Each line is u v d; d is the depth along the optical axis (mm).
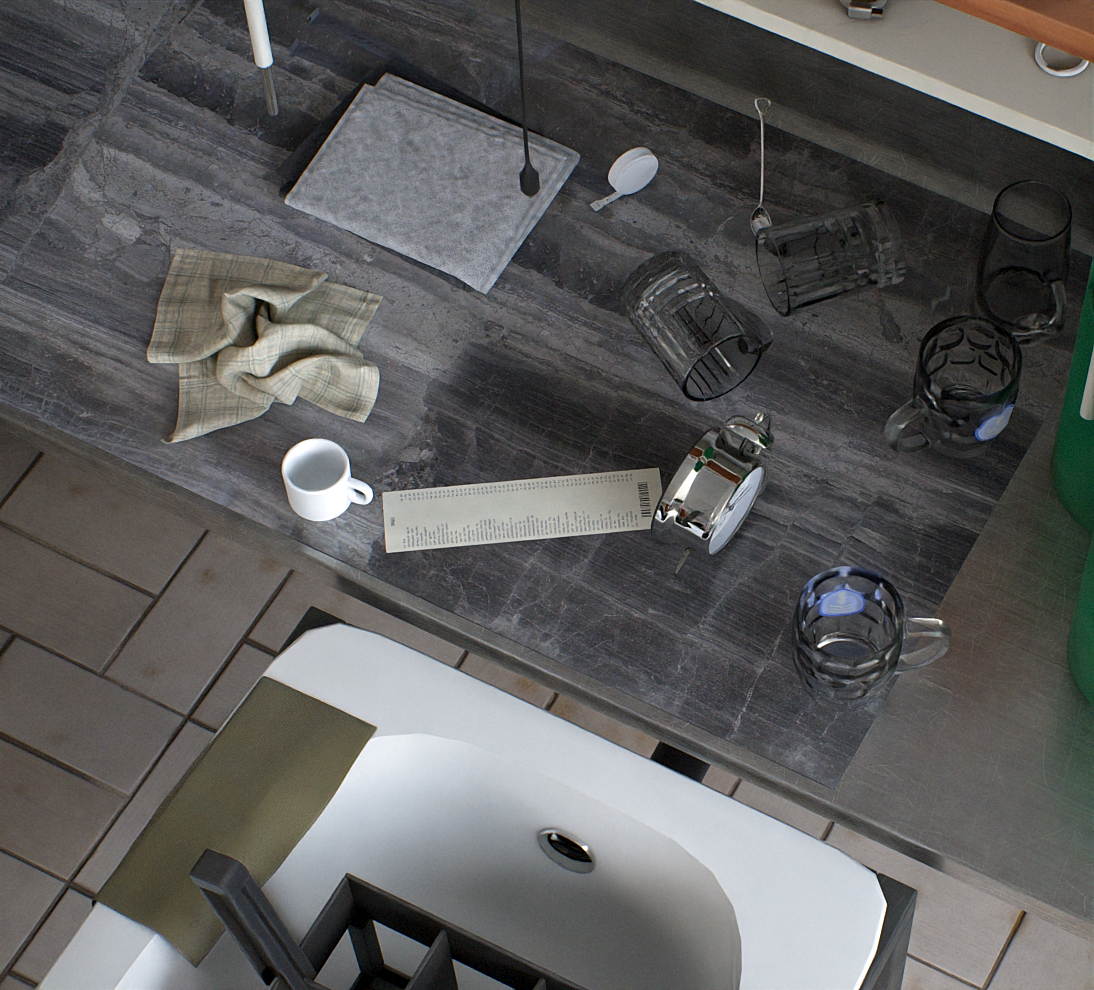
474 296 2833
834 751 2575
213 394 2760
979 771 2569
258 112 2951
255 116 2948
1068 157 2798
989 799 2555
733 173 2922
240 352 2732
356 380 2754
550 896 2724
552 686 2637
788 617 2648
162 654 3527
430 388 2774
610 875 2656
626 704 2598
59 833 3397
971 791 2559
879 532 2698
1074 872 2519
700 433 2753
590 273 2851
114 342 2795
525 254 2862
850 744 2579
